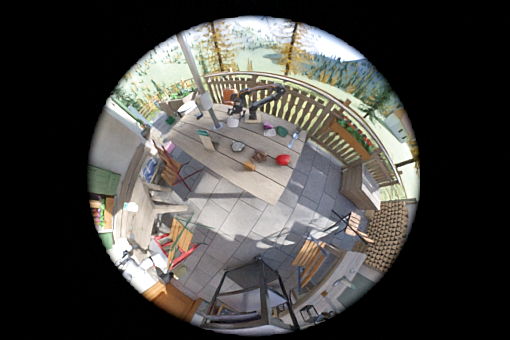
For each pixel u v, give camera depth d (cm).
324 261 87.2
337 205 119.4
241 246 107.2
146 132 71.6
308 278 29.6
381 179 65.0
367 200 74.8
